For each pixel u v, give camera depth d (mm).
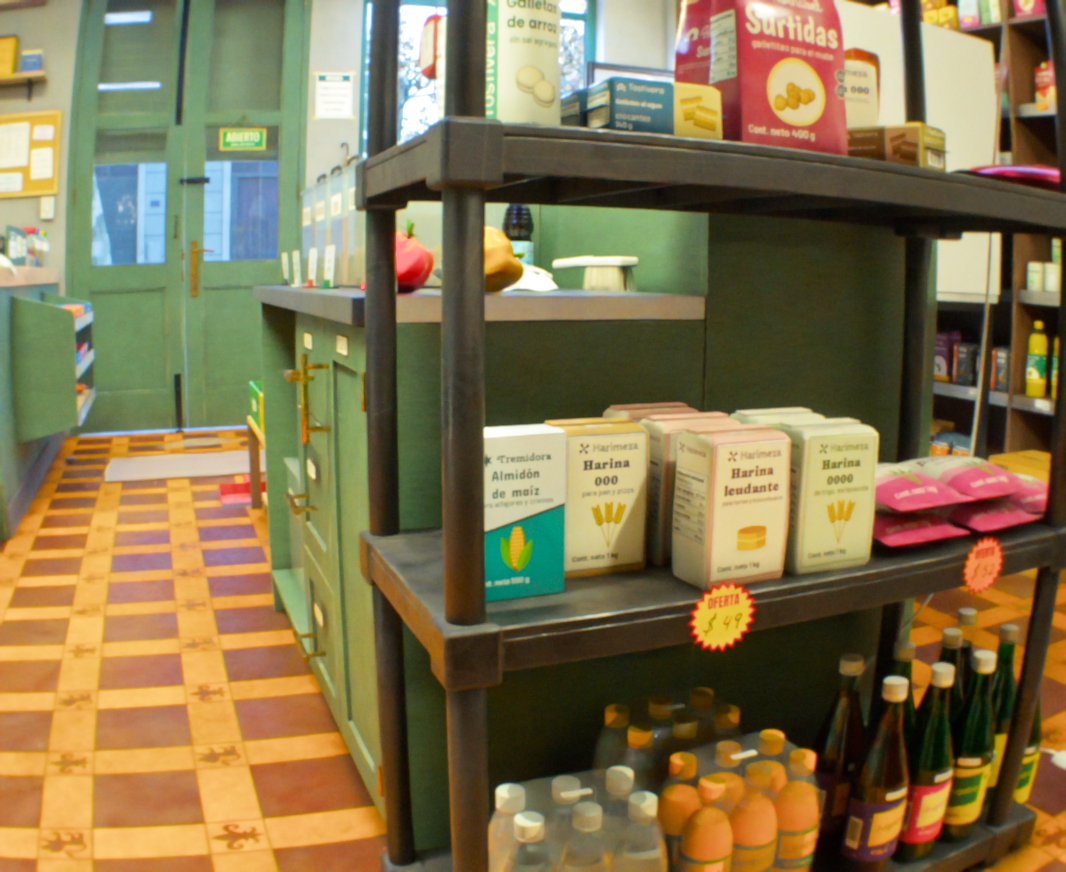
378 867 1362
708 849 1048
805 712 1565
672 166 882
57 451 4635
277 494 2451
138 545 3045
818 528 1035
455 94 806
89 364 4289
